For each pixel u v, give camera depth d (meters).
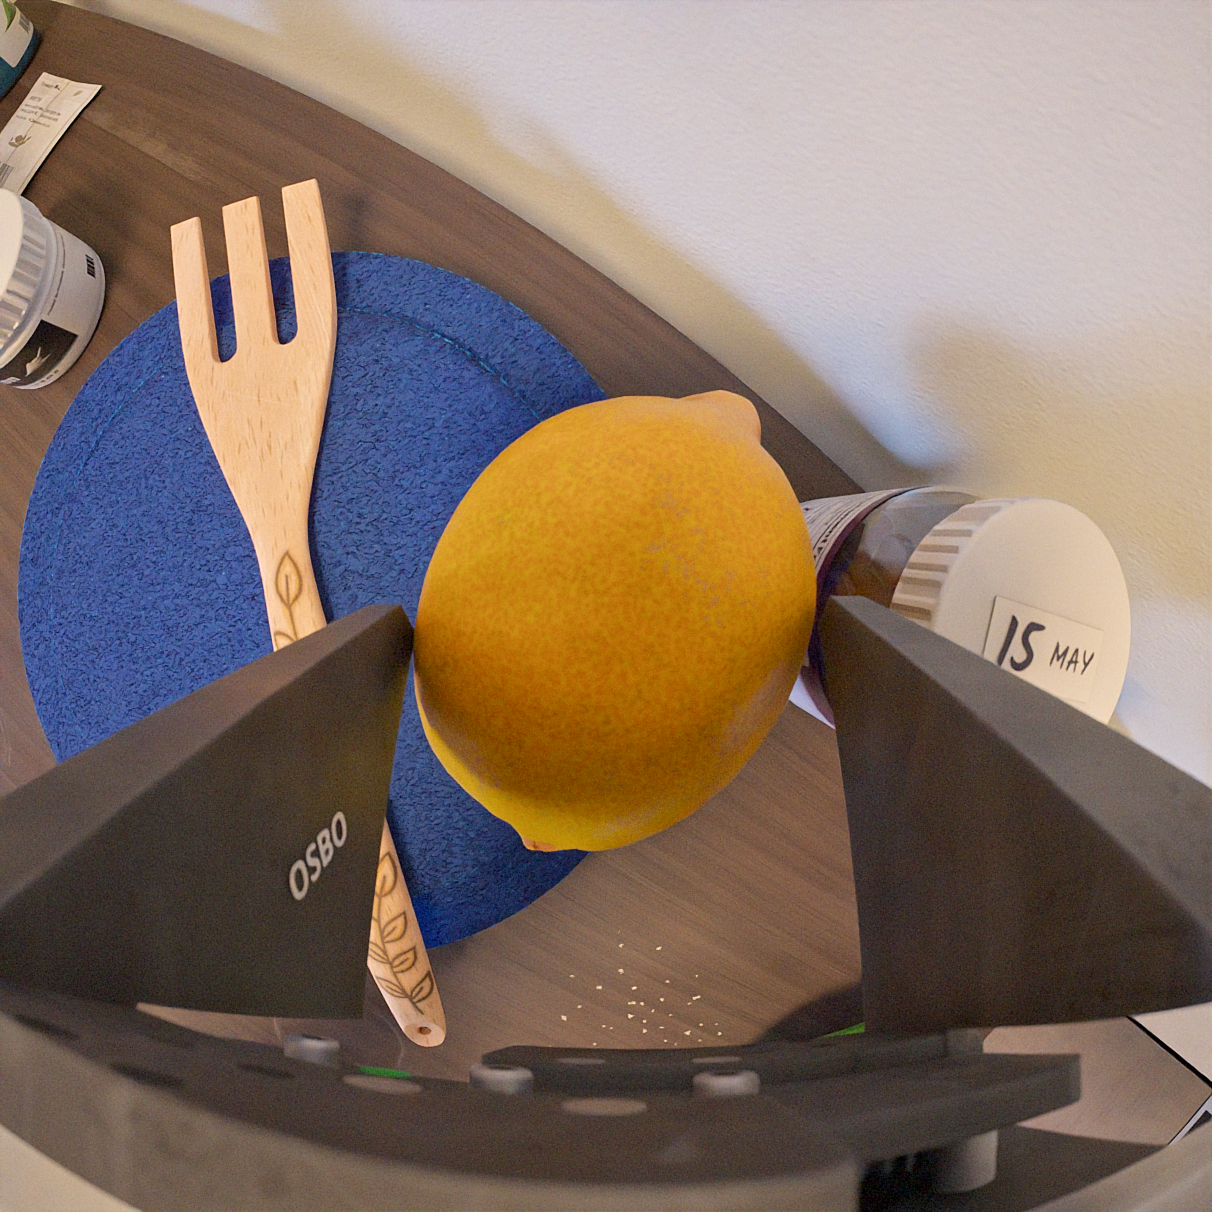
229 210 0.159
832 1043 0.065
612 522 0.097
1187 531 0.132
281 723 0.073
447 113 0.205
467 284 0.189
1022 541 0.109
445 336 0.190
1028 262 0.109
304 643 0.093
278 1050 0.056
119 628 0.183
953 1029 0.055
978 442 0.189
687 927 0.244
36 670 0.185
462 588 0.105
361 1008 0.085
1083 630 0.112
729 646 0.099
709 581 0.098
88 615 0.181
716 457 0.105
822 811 0.244
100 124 0.179
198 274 0.164
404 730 0.197
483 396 0.189
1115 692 0.116
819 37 0.091
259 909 0.063
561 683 0.096
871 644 0.091
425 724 0.117
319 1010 0.072
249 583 0.187
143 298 0.195
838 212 0.141
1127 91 0.054
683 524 0.098
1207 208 0.060
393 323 0.183
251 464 0.176
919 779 0.072
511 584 0.100
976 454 0.196
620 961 0.243
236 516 0.184
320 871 0.079
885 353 0.186
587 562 0.096
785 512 0.109
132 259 0.192
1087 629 0.112
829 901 0.250
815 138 0.121
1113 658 0.115
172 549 0.183
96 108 0.176
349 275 0.184
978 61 0.072
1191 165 0.056
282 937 0.067
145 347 0.179
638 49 0.124
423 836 0.201
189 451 0.180
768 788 0.240
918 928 0.067
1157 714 0.229
